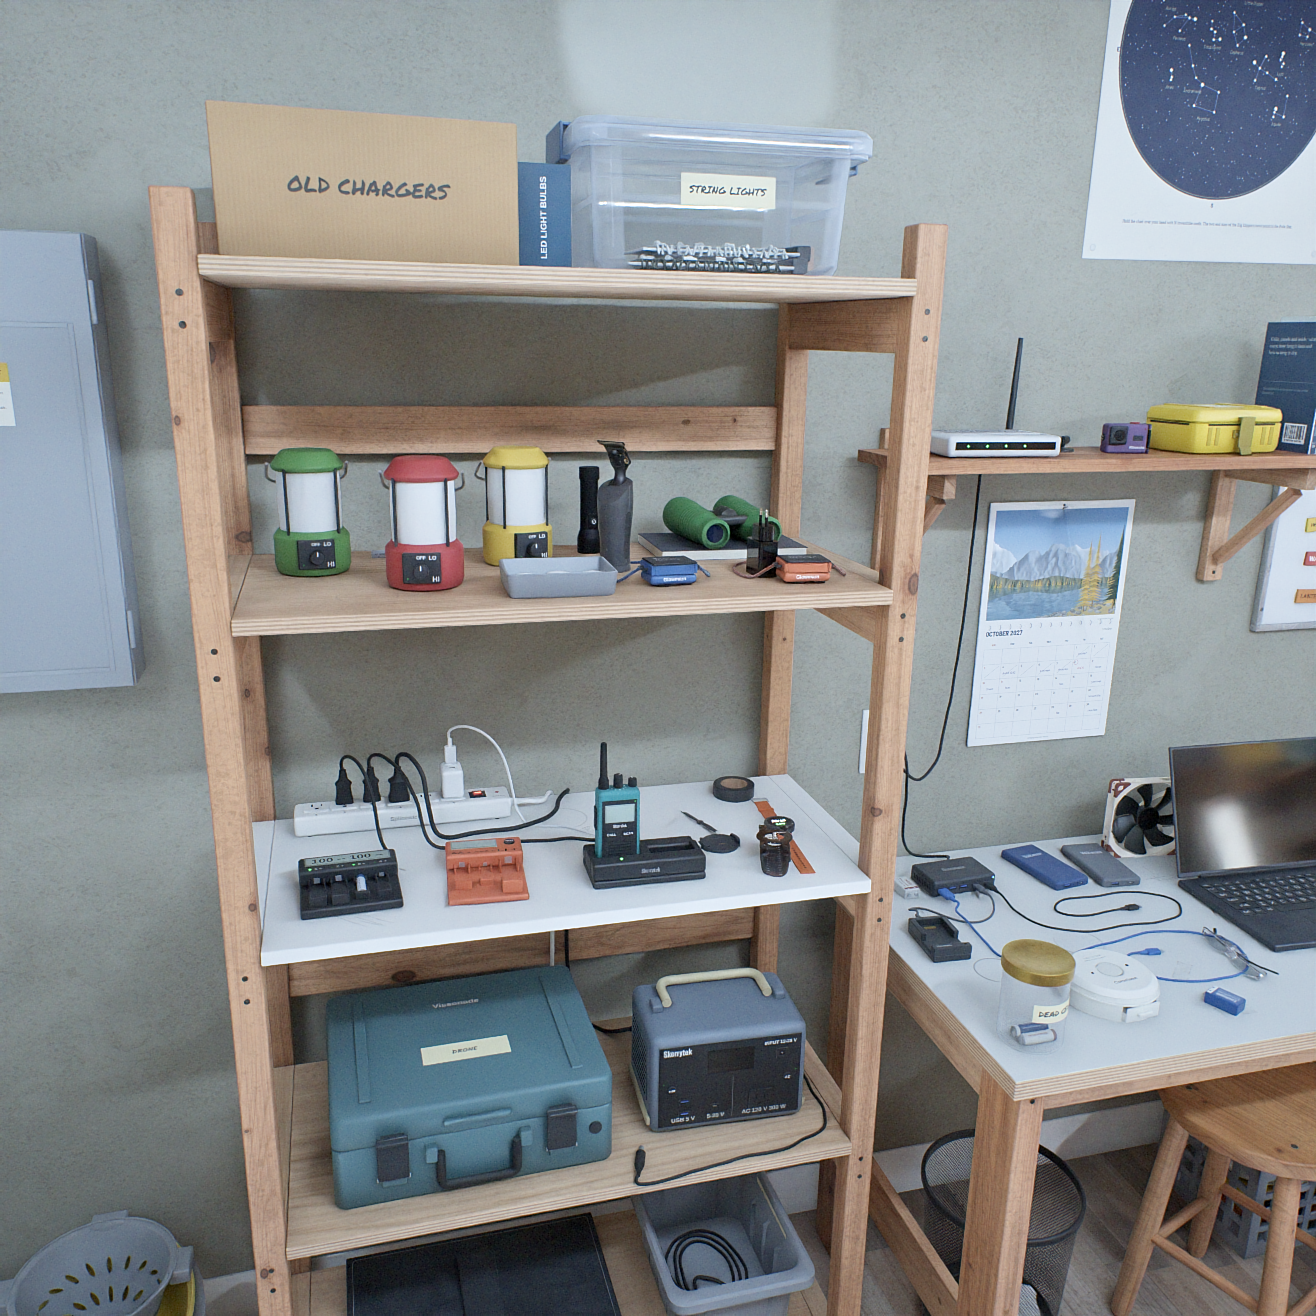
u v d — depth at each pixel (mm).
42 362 1395
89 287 1386
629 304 1655
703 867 1486
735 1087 1623
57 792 1626
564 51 1541
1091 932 1752
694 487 1757
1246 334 1946
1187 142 1819
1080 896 1859
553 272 1185
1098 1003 1526
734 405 1738
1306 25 1820
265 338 1537
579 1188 1523
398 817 1623
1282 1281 1741
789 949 2039
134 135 1435
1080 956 1605
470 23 1501
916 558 1399
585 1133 1550
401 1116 1461
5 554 1441
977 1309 1582
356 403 1591
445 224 1182
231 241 1127
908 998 1738
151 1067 1776
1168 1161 1873
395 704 1723
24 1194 1777
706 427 1699
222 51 1436
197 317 1114
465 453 1650
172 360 1119
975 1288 1583
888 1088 2189
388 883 1440
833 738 1945
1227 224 1877
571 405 1672
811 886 1482
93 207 1444
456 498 1664
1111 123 1776
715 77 1601
